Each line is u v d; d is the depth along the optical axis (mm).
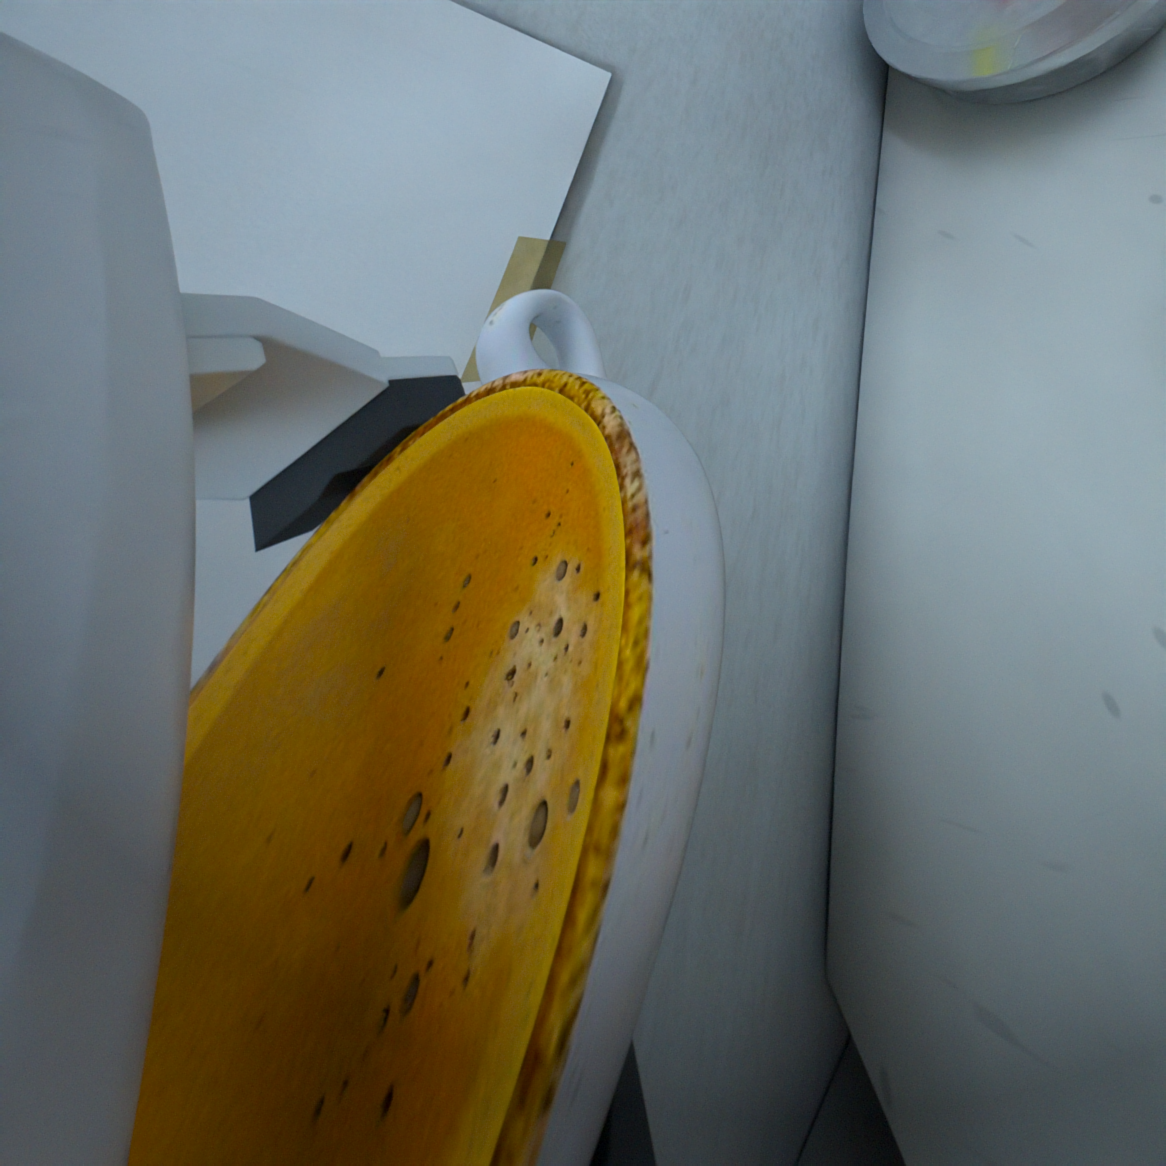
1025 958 198
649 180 212
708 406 222
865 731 249
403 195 146
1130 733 190
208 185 123
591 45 199
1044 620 211
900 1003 220
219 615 121
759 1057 218
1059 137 268
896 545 261
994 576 227
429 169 151
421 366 84
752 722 225
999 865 207
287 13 134
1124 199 236
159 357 50
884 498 273
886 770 239
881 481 277
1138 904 183
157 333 52
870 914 232
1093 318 229
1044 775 202
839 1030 247
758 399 246
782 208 276
